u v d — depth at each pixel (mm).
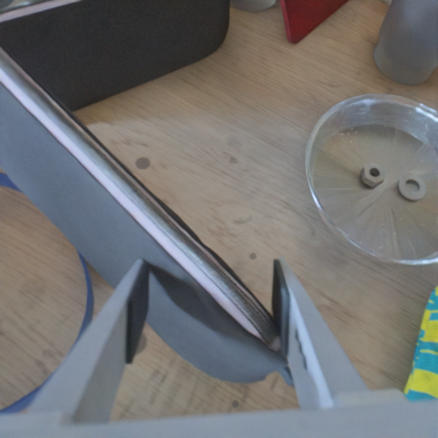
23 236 341
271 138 428
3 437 64
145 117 415
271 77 468
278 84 464
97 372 105
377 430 69
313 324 127
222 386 314
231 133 423
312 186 364
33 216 350
